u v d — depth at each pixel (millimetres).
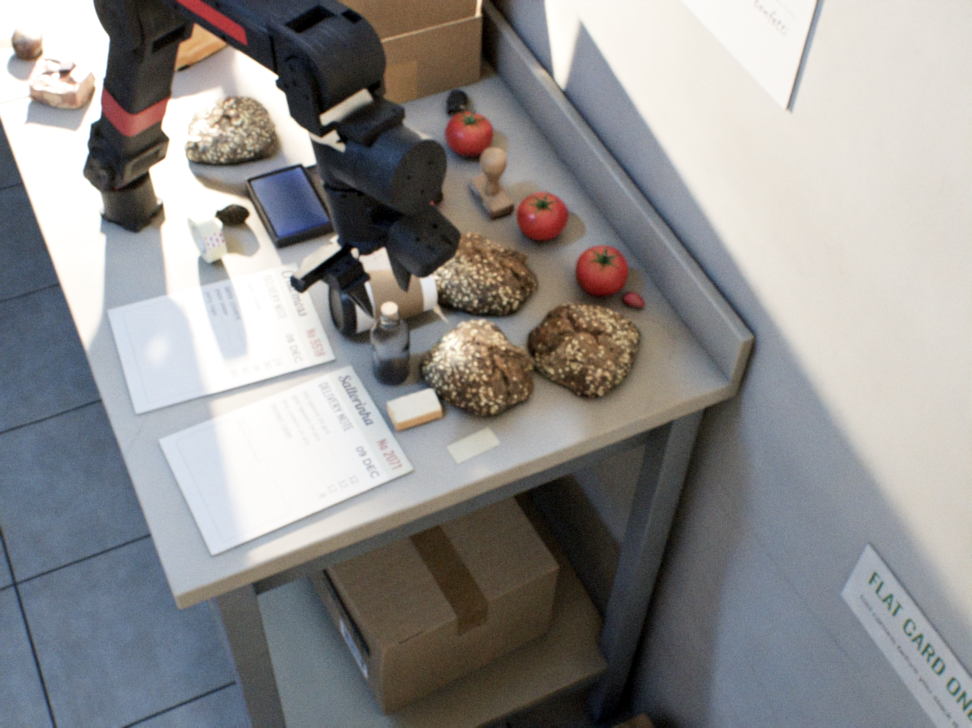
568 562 1946
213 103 1505
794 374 1216
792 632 1400
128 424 1241
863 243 1046
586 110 1448
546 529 1982
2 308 2508
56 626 2082
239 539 1161
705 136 1224
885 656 1232
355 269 1053
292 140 1512
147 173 1382
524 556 1719
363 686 1805
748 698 1571
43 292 2539
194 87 1567
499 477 1230
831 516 1239
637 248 1398
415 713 1782
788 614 1395
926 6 888
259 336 1314
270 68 974
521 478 1310
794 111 1075
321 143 979
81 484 2257
